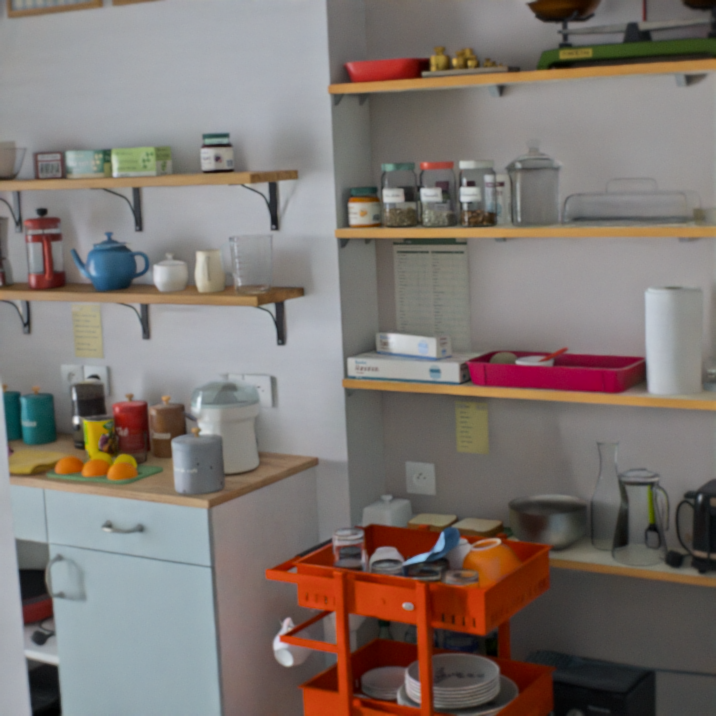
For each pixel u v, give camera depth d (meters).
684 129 3.146
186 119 3.634
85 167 3.655
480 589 2.858
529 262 3.392
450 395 3.560
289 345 3.574
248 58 3.506
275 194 3.519
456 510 3.602
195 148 3.633
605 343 3.322
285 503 3.478
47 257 3.710
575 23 3.240
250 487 3.328
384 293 3.615
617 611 3.411
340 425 3.530
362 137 3.535
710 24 3.079
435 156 3.480
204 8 3.552
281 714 3.500
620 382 3.136
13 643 0.246
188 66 3.605
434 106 3.460
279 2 3.434
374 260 3.608
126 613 3.390
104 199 3.817
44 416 3.872
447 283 3.515
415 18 3.450
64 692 3.543
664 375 3.095
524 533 3.306
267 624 3.432
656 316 3.085
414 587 2.948
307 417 3.579
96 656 3.465
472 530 3.418
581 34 3.236
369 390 3.613
